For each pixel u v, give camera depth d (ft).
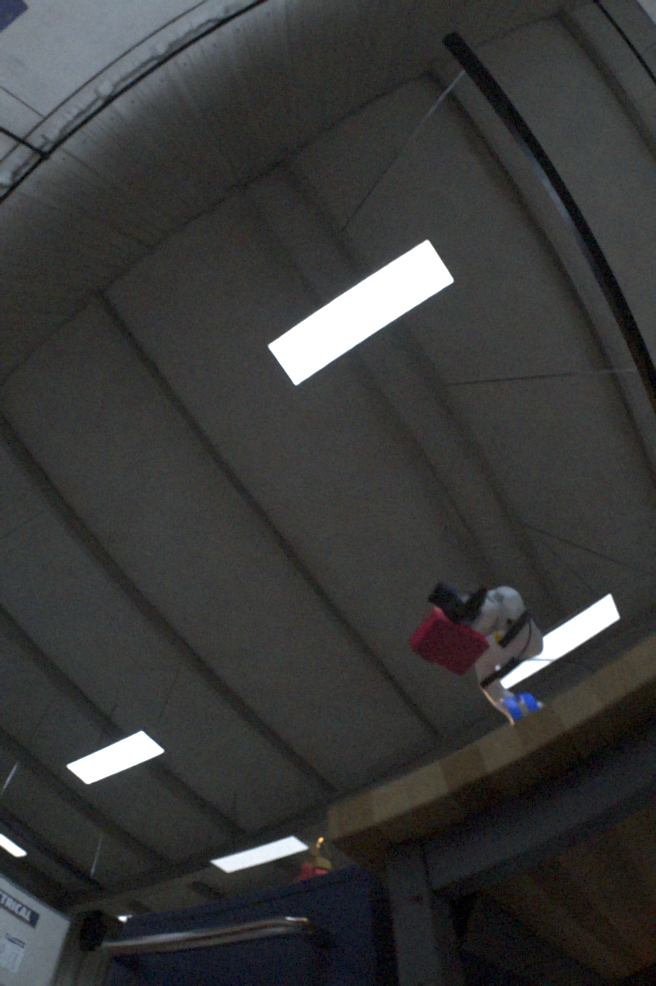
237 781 16.792
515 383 12.994
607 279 5.489
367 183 11.416
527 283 12.020
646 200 10.716
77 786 16.756
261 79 7.078
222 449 13.610
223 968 1.304
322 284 12.528
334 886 1.467
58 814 17.078
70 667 15.142
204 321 12.424
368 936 1.210
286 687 15.674
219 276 12.139
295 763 16.395
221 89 6.711
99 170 6.785
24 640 14.599
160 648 15.090
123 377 12.747
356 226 11.974
